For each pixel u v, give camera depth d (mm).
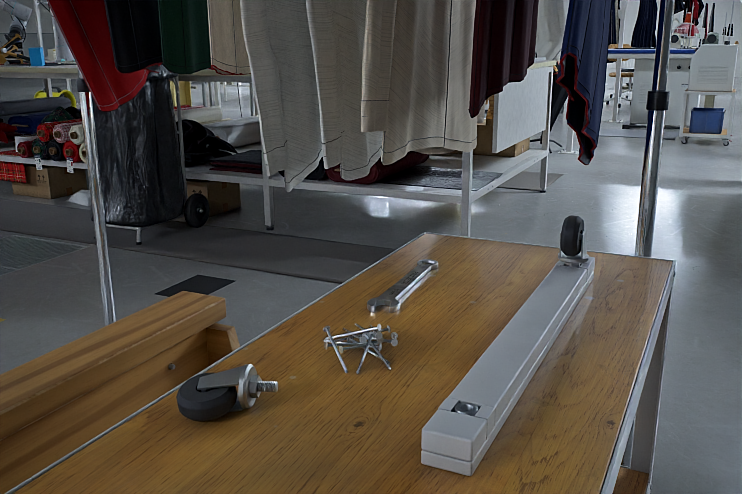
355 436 588
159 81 3905
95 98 1840
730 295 3109
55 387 911
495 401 579
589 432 590
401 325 813
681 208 4665
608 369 701
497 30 1353
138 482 530
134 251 3840
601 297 893
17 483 891
